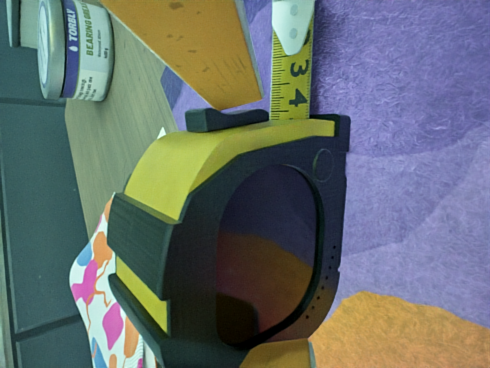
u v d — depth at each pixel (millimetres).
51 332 373
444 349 82
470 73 74
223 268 72
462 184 77
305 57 100
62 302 396
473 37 73
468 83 74
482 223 74
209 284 67
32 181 463
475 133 74
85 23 277
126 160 286
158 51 62
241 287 76
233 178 68
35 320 371
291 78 107
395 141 89
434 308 83
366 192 97
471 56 73
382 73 90
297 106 105
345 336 106
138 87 252
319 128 91
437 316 83
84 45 277
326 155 90
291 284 90
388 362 95
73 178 502
